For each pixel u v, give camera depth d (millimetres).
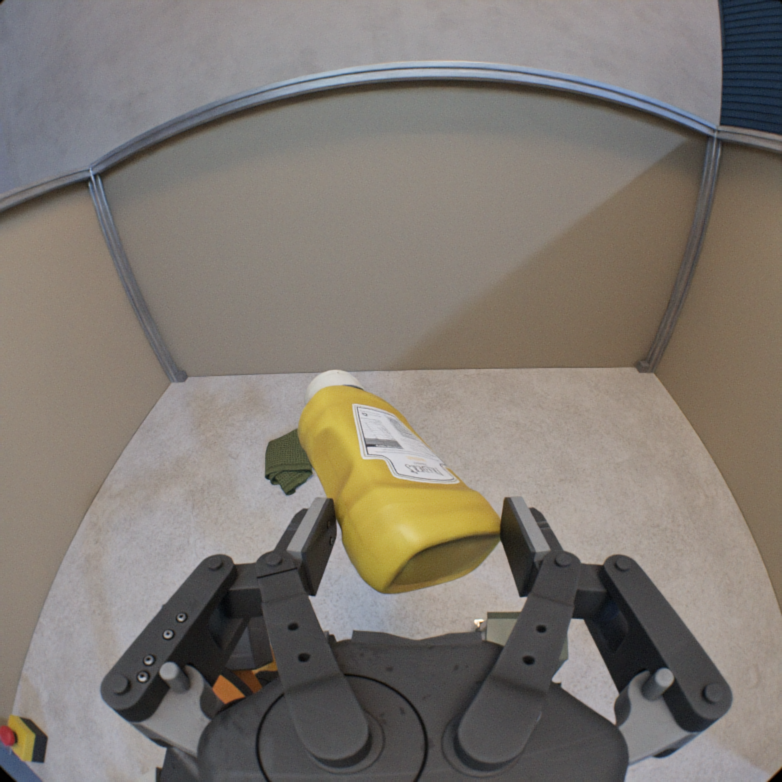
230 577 77
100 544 450
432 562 108
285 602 64
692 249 501
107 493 551
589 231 552
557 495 512
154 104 428
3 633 186
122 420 661
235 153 488
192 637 55
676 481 481
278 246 623
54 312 443
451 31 365
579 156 455
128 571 416
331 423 153
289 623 58
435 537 99
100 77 338
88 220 493
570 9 284
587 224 543
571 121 413
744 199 325
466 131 458
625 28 278
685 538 389
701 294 522
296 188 542
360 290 687
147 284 678
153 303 716
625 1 229
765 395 352
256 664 133
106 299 596
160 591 398
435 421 680
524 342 747
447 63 358
